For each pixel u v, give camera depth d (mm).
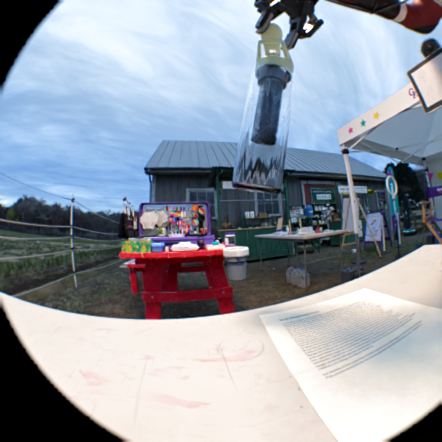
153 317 1341
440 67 283
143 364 123
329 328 196
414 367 79
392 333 143
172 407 75
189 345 176
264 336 200
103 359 109
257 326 229
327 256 4514
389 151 2810
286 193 5436
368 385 83
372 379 89
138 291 2236
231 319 255
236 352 166
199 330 216
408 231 5220
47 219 49345
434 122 2505
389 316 182
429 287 215
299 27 231
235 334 208
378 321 179
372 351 126
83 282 2195
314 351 153
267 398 94
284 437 52
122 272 3350
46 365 52
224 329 222
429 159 3233
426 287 220
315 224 7715
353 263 3270
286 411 77
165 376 113
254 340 192
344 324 197
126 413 53
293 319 239
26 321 91
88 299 1597
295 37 240
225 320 251
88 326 162
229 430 60
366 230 4416
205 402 87
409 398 51
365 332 165
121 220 1253
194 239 1474
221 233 4624
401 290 248
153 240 1357
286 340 184
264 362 146
